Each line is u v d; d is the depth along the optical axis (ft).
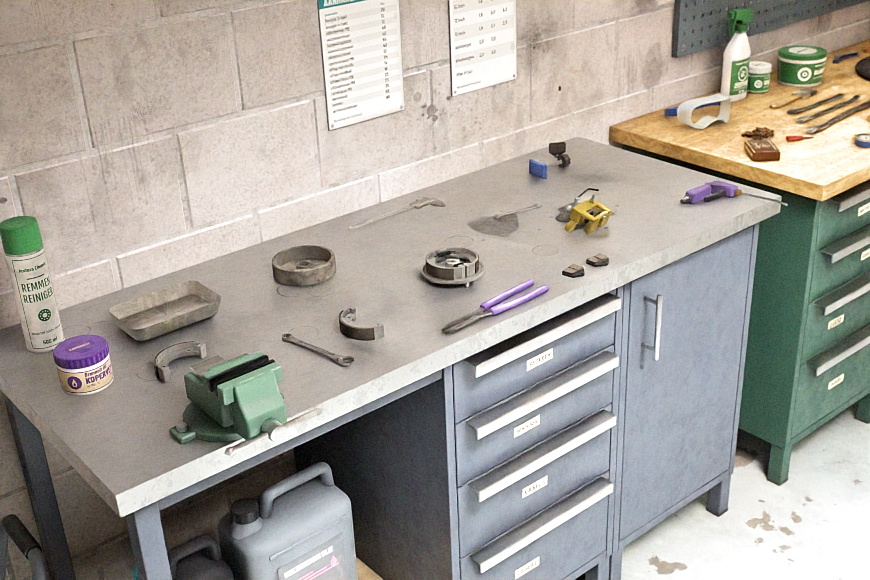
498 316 6.322
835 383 9.431
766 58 10.731
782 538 8.790
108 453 5.209
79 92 6.308
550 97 8.891
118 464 5.122
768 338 8.974
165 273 7.057
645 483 8.089
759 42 10.567
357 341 6.118
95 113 6.395
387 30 7.568
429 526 6.932
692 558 8.616
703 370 8.105
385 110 7.787
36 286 5.971
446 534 6.795
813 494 9.289
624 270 6.877
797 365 8.859
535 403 6.701
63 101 6.246
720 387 8.353
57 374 5.920
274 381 5.118
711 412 8.388
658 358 7.386
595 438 7.459
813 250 8.405
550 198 7.979
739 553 8.647
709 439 8.506
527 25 8.455
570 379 6.881
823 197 8.037
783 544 8.723
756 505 9.186
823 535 8.803
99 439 5.322
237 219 7.295
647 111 9.781
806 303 8.612
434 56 7.946
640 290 7.235
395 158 8.018
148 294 6.490
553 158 8.770
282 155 7.352
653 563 8.582
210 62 6.775
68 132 6.325
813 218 8.265
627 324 7.265
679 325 7.688
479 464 6.715
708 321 7.925
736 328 8.220
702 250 7.567
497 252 7.144
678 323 7.671
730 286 7.966
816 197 8.070
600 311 6.831
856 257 8.918
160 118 6.678
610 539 8.022
